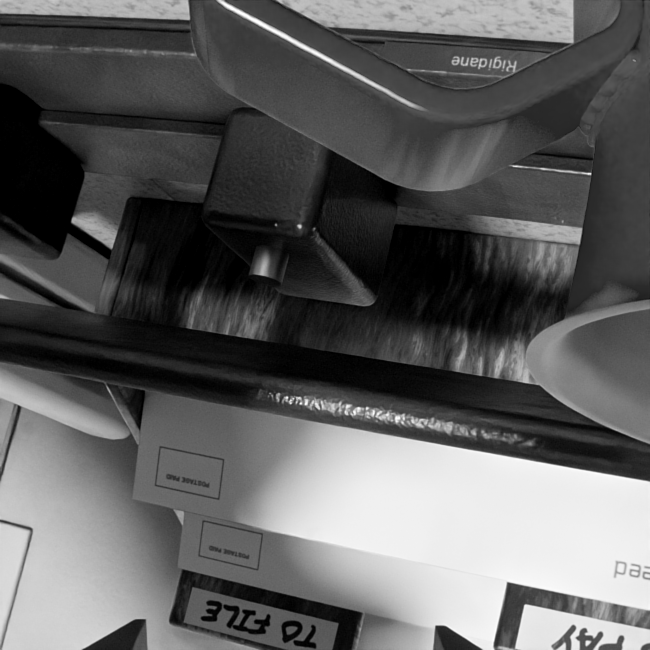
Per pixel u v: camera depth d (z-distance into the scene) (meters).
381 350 0.420
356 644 0.505
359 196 0.327
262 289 0.443
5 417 0.774
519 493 0.431
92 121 0.362
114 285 0.466
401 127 0.099
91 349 0.321
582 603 0.424
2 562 0.739
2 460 0.760
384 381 0.308
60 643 0.716
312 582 0.512
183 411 0.485
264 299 0.442
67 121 0.365
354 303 0.351
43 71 0.340
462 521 0.439
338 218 0.315
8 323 0.337
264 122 0.312
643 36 0.098
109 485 0.735
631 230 0.094
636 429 0.130
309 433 0.463
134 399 0.488
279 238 0.306
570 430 0.276
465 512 0.439
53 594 0.727
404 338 0.418
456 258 0.420
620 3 0.099
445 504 0.442
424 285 0.422
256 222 0.304
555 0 0.259
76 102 0.358
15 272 0.506
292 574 0.516
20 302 0.392
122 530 0.724
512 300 0.409
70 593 0.723
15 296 0.505
